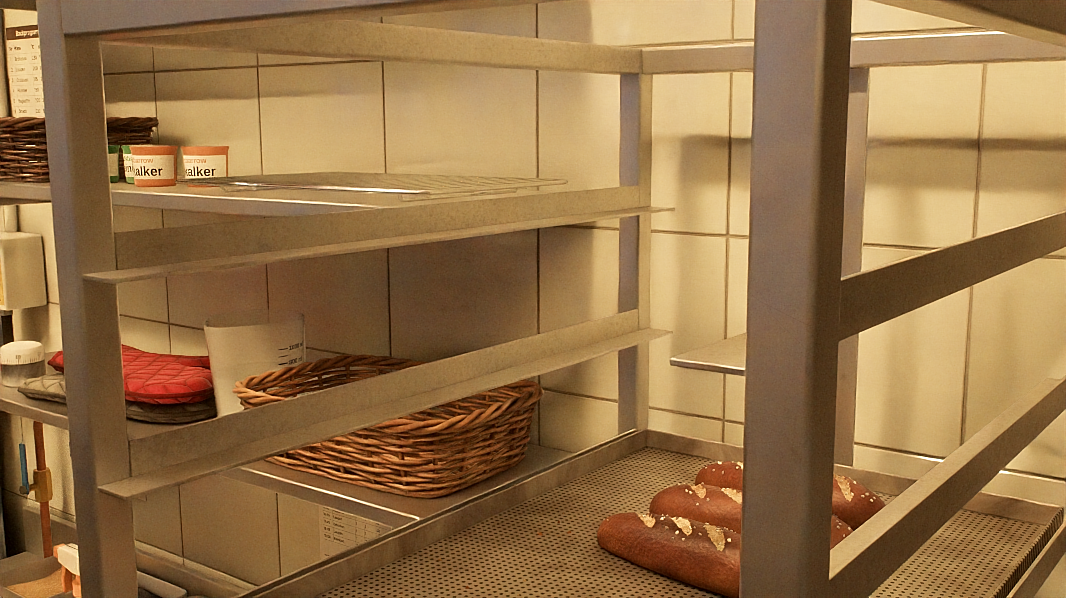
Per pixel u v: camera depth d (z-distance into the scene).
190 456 0.689
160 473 0.662
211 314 1.701
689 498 0.889
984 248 0.593
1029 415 0.717
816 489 0.371
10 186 1.483
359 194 1.230
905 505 0.602
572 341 1.019
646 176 1.096
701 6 1.134
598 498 0.975
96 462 0.637
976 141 0.988
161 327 1.786
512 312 1.338
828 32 0.344
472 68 1.326
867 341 1.073
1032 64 0.952
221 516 1.756
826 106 0.348
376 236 0.802
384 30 0.789
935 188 1.015
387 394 0.827
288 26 0.720
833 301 0.368
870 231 1.057
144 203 1.302
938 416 1.041
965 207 1.001
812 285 0.355
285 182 1.205
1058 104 0.944
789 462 0.368
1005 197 0.979
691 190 1.168
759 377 0.370
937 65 0.999
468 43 0.864
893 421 1.068
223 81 1.610
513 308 1.336
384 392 0.824
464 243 1.370
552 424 1.324
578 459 1.030
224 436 0.709
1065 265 0.957
